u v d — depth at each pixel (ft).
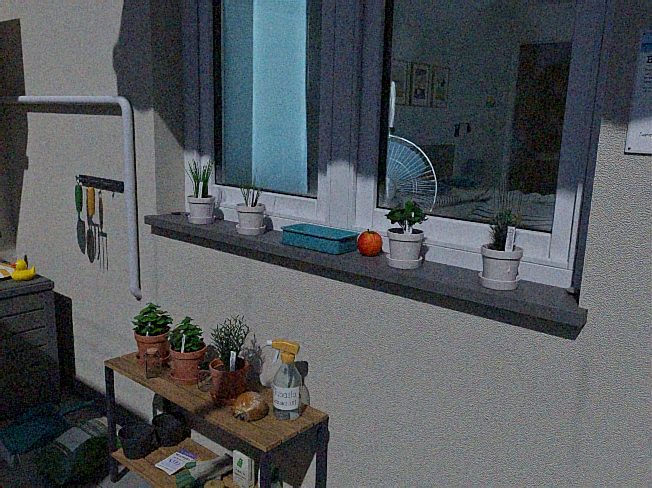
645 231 3.695
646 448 3.873
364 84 5.494
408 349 4.997
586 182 4.274
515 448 4.484
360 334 5.315
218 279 6.524
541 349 4.241
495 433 4.576
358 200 5.730
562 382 4.175
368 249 5.241
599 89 4.131
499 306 4.261
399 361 5.076
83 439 6.997
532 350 4.286
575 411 4.144
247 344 6.360
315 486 5.813
